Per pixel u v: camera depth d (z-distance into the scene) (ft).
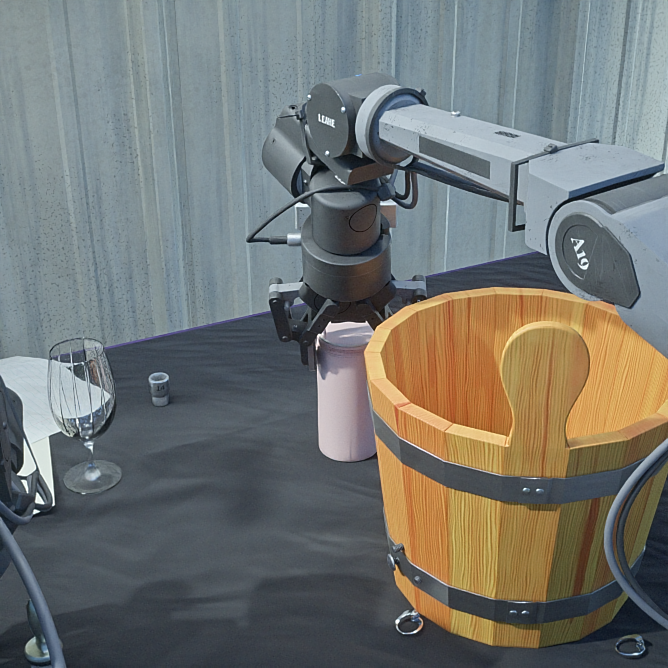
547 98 5.315
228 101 4.610
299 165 2.988
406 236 5.298
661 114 5.664
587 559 2.734
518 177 2.312
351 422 3.534
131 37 4.321
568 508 2.612
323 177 2.966
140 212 4.659
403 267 5.367
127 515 3.377
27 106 4.274
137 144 4.526
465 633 2.911
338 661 2.849
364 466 3.590
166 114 4.469
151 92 4.397
